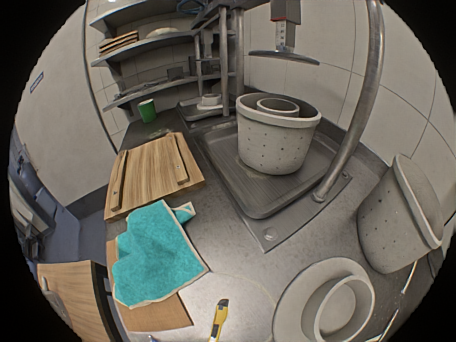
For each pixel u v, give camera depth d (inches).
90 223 37.23
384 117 8.46
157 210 7.92
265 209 7.68
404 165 5.51
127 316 3.21
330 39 9.10
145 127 20.03
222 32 10.46
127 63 22.36
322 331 2.74
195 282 5.96
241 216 8.61
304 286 5.17
